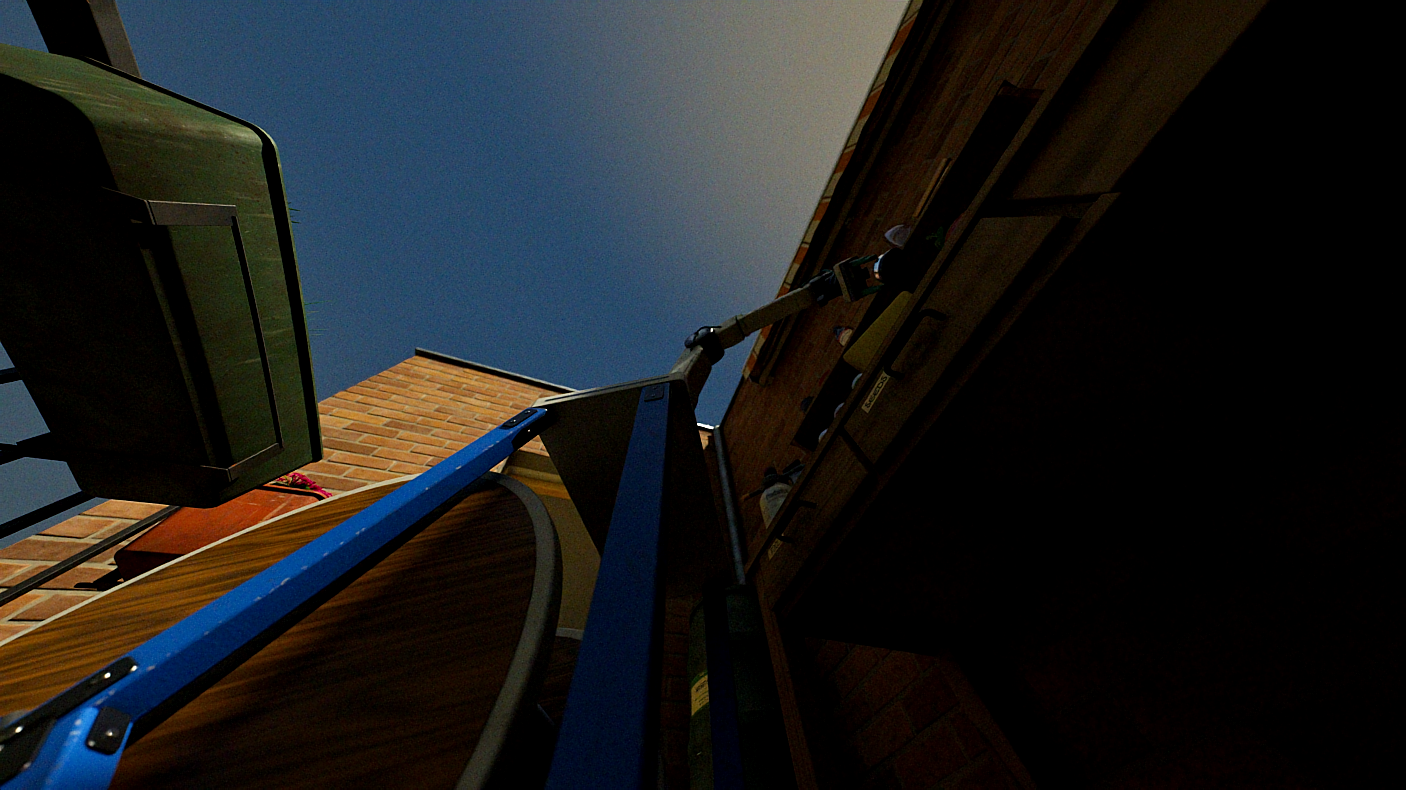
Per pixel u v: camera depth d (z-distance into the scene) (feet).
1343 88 1.239
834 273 3.186
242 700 0.843
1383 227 1.592
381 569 1.107
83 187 1.256
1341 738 1.477
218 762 0.746
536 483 7.151
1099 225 1.231
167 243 1.416
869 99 5.634
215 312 1.602
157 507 4.272
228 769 0.732
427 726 0.716
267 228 1.668
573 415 1.692
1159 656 1.876
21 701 0.969
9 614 3.361
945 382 1.553
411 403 6.958
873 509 1.807
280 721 0.785
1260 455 1.770
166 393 1.592
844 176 6.234
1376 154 1.656
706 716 3.362
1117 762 1.916
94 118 1.211
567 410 1.676
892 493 1.797
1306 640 1.573
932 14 5.190
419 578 1.046
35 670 1.043
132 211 1.291
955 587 2.317
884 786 2.974
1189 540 1.882
